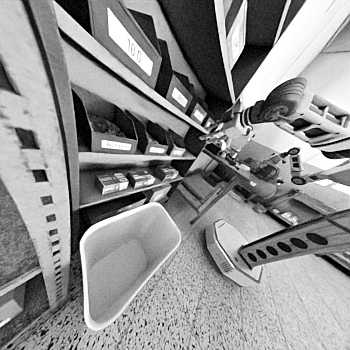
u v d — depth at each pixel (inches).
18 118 3.93
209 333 27.88
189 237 44.26
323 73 92.51
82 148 12.62
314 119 11.66
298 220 108.84
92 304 22.36
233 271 33.90
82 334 20.92
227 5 13.44
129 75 10.54
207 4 12.71
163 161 41.85
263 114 12.24
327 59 91.65
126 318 23.43
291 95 10.63
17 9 3.15
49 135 4.51
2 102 3.65
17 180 4.95
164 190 41.75
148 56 10.81
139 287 13.59
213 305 31.72
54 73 8.14
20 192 5.30
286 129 13.24
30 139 16.11
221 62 17.89
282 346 34.55
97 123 15.55
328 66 91.48
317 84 93.90
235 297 36.24
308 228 27.19
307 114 11.41
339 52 89.34
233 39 16.54
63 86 8.62
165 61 13.76
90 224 24.08
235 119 14.21
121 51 9.53
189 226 48.92
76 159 12.20
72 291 23.00
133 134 16.45
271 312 39.21
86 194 19.15
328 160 94.53
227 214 74.64
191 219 53.17
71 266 24.96
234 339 29.68
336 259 85.40
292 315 42.62
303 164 101.18
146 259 30.72
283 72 69.02
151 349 22.80
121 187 22.78
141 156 18.66
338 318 53.14
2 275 9.52
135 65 10.55
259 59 25.81
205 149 40.43
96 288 23.66
